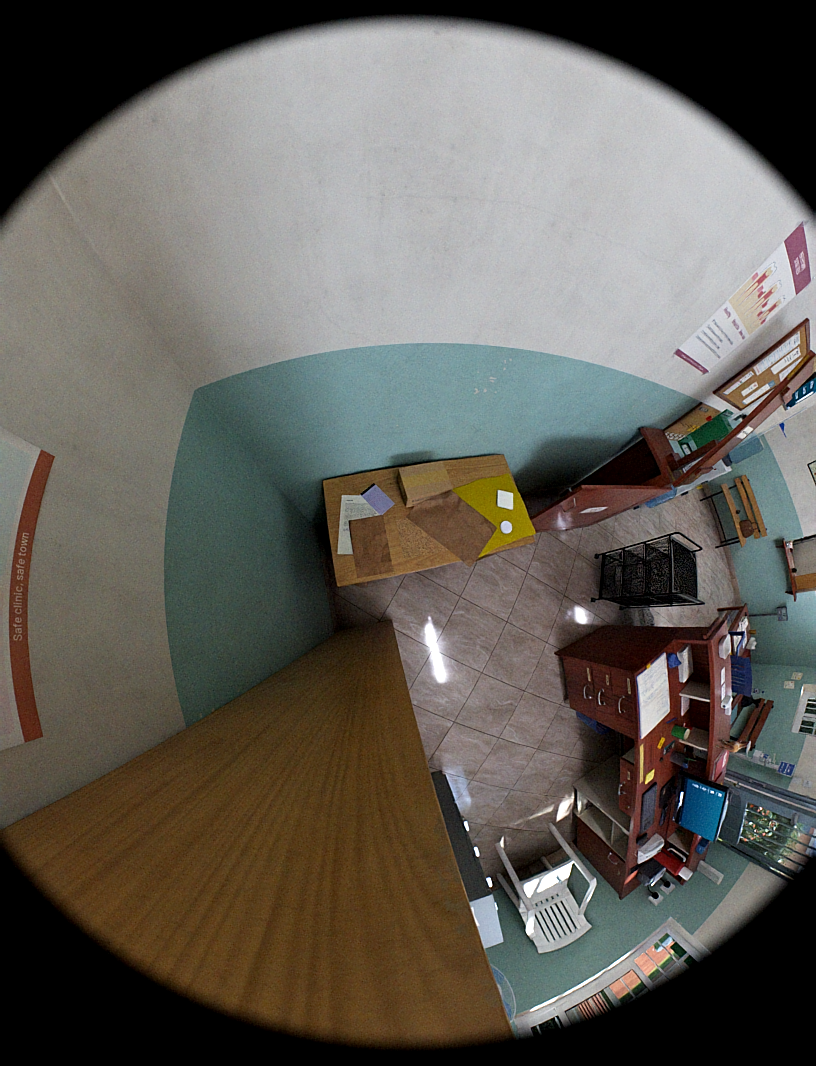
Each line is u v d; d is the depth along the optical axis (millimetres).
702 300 236
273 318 317
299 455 765
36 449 78
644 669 831
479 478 1010
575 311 378
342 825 93
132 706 152
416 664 1459
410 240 238
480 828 1090
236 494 574
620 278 268
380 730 225
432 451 954
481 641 1534
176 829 57
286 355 406
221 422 506
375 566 870
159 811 65
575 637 1588
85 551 145
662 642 932
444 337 454
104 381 156
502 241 240
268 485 818
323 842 77
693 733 671
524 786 1220
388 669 467
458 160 113
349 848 74
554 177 115
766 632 1311
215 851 53
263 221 154
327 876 53
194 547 374
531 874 829
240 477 606
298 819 95
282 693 381
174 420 325
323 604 1295
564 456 1235
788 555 1060
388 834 85
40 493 88
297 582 959
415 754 171
